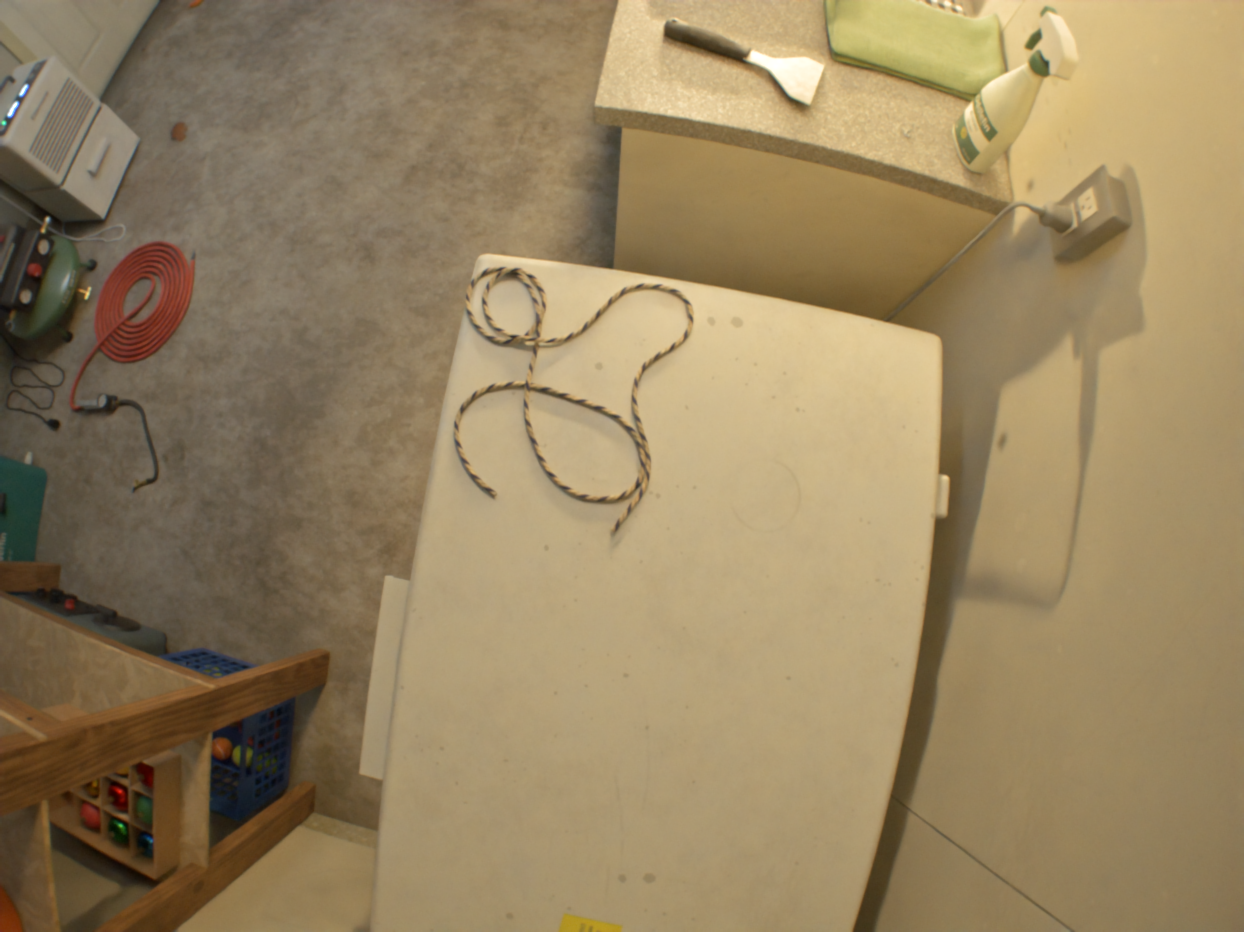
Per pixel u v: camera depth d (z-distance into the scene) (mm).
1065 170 598
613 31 760
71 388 1630
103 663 963
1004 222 753
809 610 701
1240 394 343
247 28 1853
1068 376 600
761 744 677
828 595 703
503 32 1812
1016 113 600
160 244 1693
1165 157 419
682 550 712
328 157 1737
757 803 666
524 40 1804
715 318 754
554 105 1757
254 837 1107
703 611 702
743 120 735
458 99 1765
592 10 1827
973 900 550
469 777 672
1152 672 404
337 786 1458
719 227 995
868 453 729
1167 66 387
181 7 1898
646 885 650
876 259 980
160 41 1866
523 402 739
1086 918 374
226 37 1849
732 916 642
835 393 740
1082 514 551
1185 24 341
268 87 1795
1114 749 424
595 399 739
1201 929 242
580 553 712
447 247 1681
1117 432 508
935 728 762
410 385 1620
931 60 737
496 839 660
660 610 702
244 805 1211
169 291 1669
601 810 666
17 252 1361
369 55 1805
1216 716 316
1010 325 735
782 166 794
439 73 1784
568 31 1810
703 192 901
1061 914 408
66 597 1392
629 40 757
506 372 744
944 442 901
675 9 769
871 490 722
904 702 683
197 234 1704
